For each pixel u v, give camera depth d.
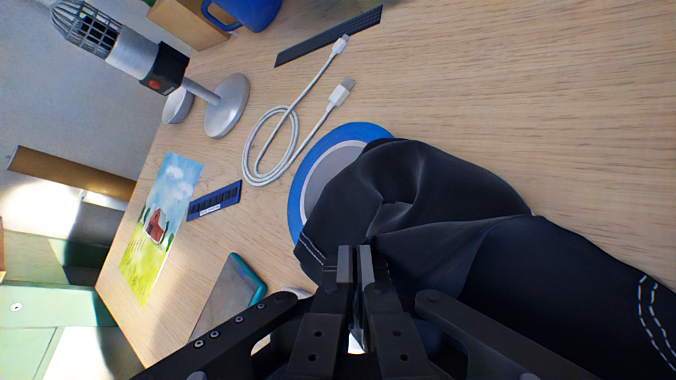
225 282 0.369
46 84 1.174
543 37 0.232
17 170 0.738
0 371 0.729
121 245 0.655
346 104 0.346
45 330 0.771
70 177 0.794
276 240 0.351
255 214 0.390
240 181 0.430
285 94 0.430
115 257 0.656
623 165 0.181
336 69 0.376
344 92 0.343
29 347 0.756
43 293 0.760
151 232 0.575
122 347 1.449
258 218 0.384
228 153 0.481
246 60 0.541
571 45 0.218
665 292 0.147
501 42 0.252
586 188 0.188
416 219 0.186
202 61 0.680
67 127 1.227
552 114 0.212
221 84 0.534
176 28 0.641
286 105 0.420
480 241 0.164
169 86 0.446
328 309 0.114
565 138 0.203
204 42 0.662
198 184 0.514
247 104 0.490
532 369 0.086
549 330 0.162
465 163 0.199
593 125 0.196
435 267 0.157
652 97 0.182
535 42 0.234
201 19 0.580
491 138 0.234
